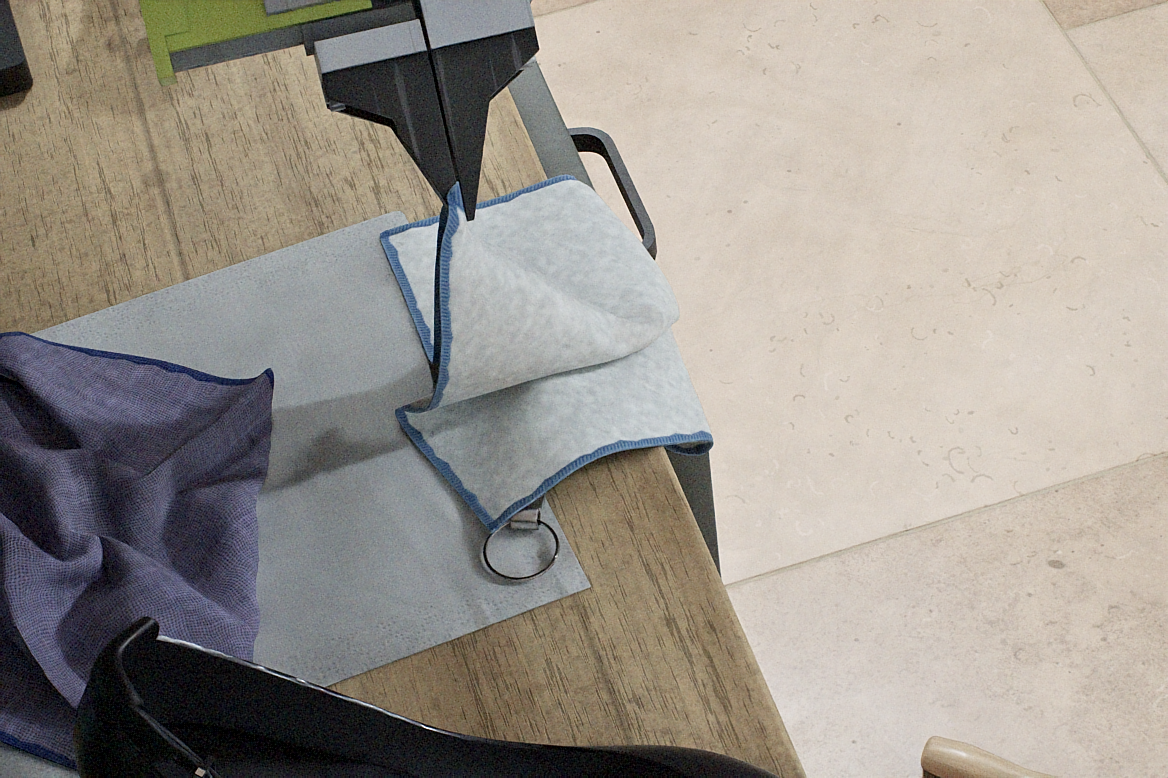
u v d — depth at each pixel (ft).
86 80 3.602
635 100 7.389
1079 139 7.075
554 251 3.245
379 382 3.129
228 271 3.295
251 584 2.886
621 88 7.432
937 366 6.545
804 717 5.840
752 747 2.705
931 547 6.141
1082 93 7.205
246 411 3.048
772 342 6.665
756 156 7.168
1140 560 6.047
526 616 2.858
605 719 2.750
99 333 3.241
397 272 3.254
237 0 2.765
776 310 6.744
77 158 3.487
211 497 2.966
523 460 2.972
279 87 3.546
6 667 2.874
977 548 6.124
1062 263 6.752
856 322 6.683
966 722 5.783
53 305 3.290
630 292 3.172
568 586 2.878
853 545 6.170
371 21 2.777
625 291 3.175
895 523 6.204
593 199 3.306
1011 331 6.602
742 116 7.291
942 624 5.980
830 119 7.242
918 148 7.120
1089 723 5.746
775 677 5.926
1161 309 6.599
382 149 3.432
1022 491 6.231
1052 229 6.843
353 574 2.923
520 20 2.762
